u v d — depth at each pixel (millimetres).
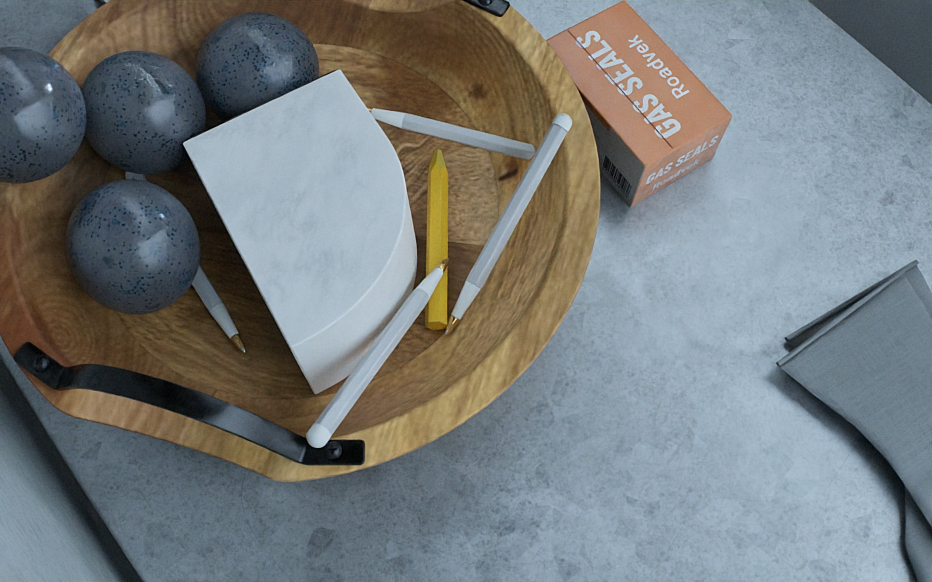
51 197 514
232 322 508
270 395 489
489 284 513
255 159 492
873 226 579
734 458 515
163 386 400
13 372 527
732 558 493
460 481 507
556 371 535
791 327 549
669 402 528
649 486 508
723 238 573
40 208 506
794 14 649
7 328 458
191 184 557
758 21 645
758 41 638
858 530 500
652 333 546
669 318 550
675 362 538
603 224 575
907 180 593
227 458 451
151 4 548
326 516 498
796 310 553
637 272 562
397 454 436
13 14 637
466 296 498
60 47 531
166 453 510
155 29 556
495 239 499
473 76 561
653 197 584
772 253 569
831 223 579
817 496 507
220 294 529
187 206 551
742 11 648
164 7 553
